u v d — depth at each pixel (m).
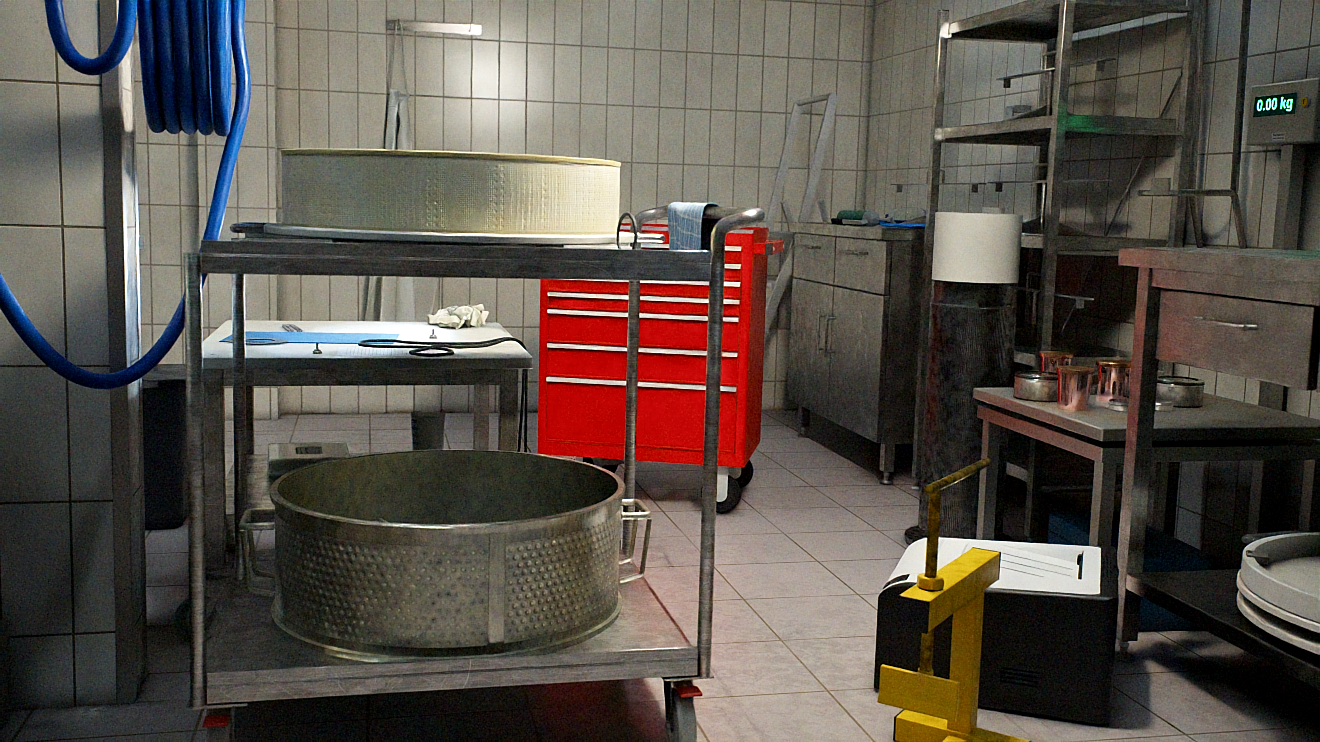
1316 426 2.948
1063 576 2.644
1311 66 3.191
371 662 2.115
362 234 2.025
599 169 2.199
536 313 5.773
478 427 3.534
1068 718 2.459
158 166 5.344
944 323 3.598
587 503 2.598
